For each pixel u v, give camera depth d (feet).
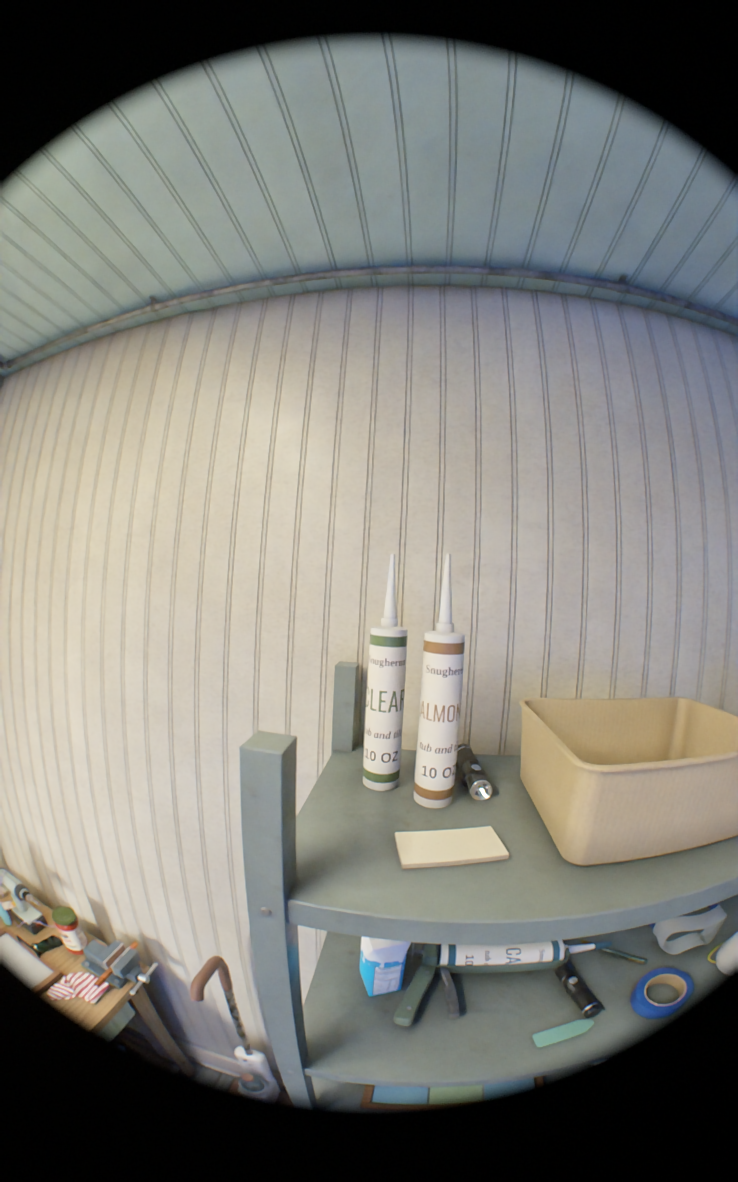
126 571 2.246
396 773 1.449
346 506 2.074
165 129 0.848
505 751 1.882
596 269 1.700
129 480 2.287
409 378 2.072
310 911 0.774
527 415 1.971
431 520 2.008
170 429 2.266
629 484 1.873
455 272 1.874
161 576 2.206
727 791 0.810
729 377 1.793
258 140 1.046
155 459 2.267
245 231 1.643
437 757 1.300
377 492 2.056
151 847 2.125
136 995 1.677
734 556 1.753
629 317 1.911
